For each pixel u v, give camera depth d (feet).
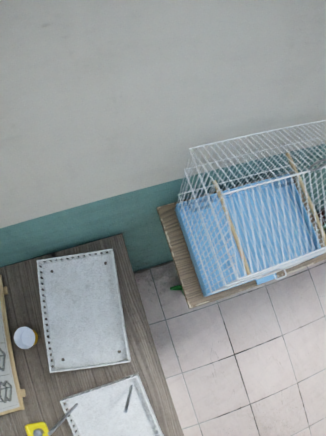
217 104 1.720
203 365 5.452
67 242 3.163
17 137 1.454
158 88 1.457
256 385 5.367
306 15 1.183
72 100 1.352
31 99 1.256
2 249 2.775
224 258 2.748
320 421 5.147
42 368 2.937
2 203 2.001
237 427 5.114
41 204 2.206
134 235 3.657
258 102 1.809
